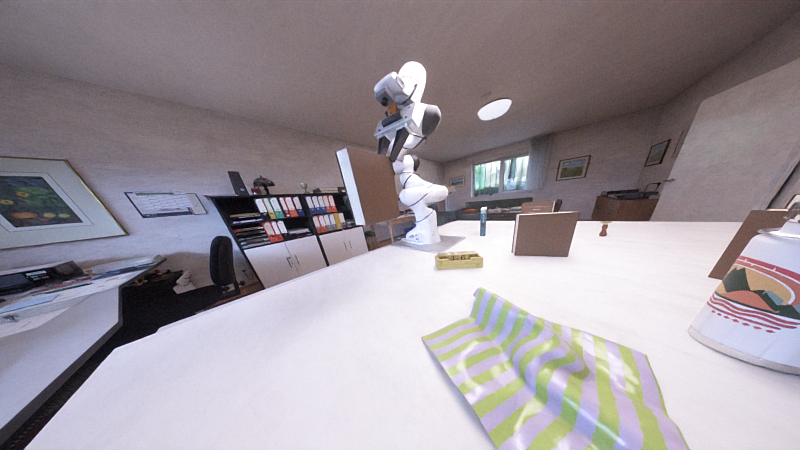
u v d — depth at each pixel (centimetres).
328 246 233.0
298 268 207.1
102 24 87.2
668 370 19.8
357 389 21.2
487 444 15.5
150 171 143.1
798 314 16.6
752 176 120.2
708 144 145.9
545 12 104.4
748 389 17.4
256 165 194.0
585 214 359.4
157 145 143.9
